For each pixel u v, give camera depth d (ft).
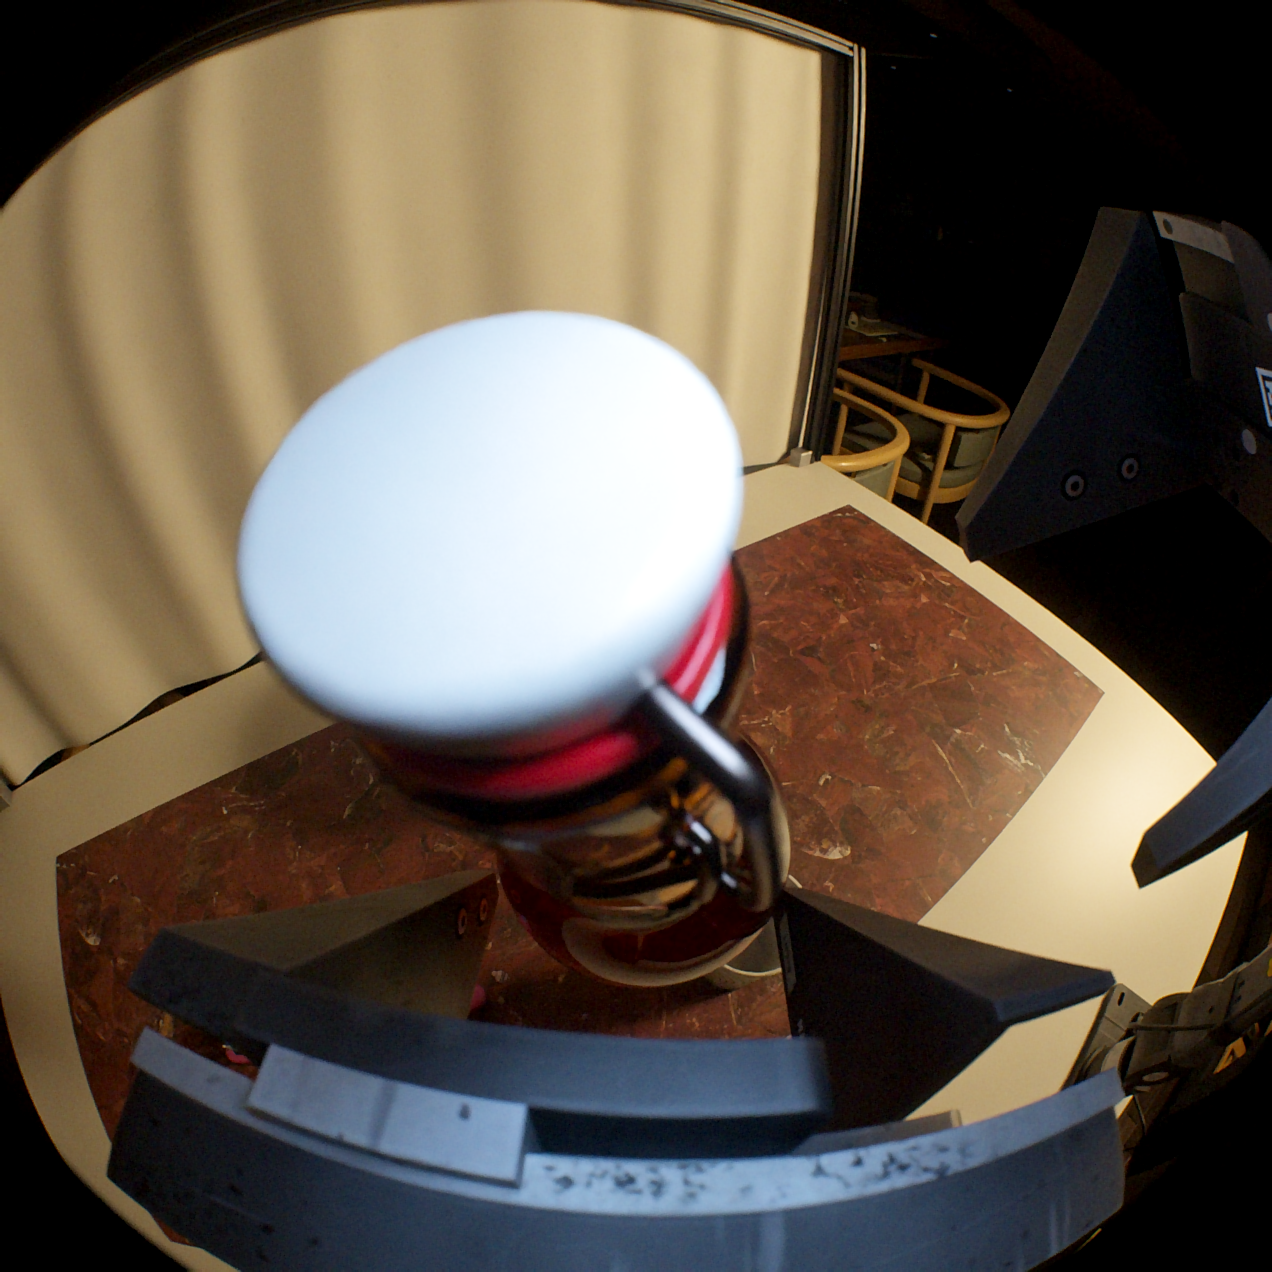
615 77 1.447
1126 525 7.863
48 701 1.613
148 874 1.452
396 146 1.311
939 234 10.810
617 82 1.467
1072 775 1.678
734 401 2.834
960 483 5.766
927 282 11.411
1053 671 2.034
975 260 10.165
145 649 1.883
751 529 2.749
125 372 1.254
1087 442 0.320
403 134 1.292
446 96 1.261
